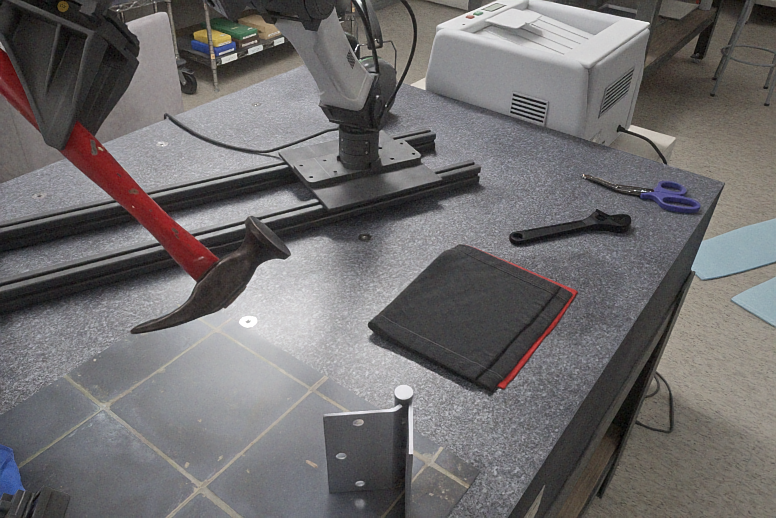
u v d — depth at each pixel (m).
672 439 1.745
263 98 1.322
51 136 0.427
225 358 0.730
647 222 0.991
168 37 2.319
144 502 0.584
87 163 0.434
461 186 1.056
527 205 1.020
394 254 0.903
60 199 0.988
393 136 1.133
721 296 2.248
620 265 0.899
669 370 1.952
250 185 1.017
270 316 0.791
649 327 0.986
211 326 0.772
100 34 0.425
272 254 0.439
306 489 0.600
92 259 0.822
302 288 0.836
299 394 0.692
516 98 1.268
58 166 1.070
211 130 1.196
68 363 0.718
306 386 0.701
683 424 1.788
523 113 1.274
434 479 0.613
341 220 0.967
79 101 0.424
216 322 0.778
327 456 0.561
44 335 0.752
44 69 0.426
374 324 0.760
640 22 1.380
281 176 1.041
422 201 1.019
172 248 0.440
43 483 0.596
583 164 1.137
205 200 0.989
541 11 1.494
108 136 2.195
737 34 3.528
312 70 0.829
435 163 1.121
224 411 0.670
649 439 1.743
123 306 0.797
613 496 1.599
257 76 3.740
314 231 0.942
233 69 3.816
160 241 0.442
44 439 0.635
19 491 0.378
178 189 0.965
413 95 1.360
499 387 0.710
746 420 1.807
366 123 0.929
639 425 1.730
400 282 0.853
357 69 0.870
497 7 1.433
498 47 1.246
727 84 3.886
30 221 0.892
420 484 0.608
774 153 3.159
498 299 0.813
